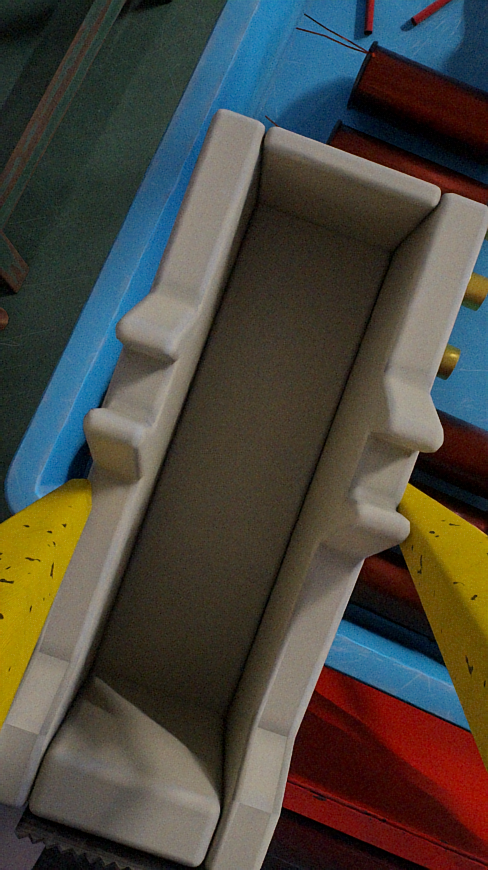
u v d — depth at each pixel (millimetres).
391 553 369
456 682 105
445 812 419
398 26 407
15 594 108
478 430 367
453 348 373
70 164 910
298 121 405
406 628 368
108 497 156
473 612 104
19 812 857
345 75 406
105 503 156
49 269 903
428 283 152
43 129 822
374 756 467
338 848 362
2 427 894
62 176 909
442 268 153
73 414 336
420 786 446
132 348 135
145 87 913
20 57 918
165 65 914
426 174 367
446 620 111
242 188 152
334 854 354
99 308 332
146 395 143
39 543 124
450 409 395
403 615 359
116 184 907
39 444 329
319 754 430
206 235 151
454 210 153
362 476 144
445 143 383
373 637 358
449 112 371
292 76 406
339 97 405
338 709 541
